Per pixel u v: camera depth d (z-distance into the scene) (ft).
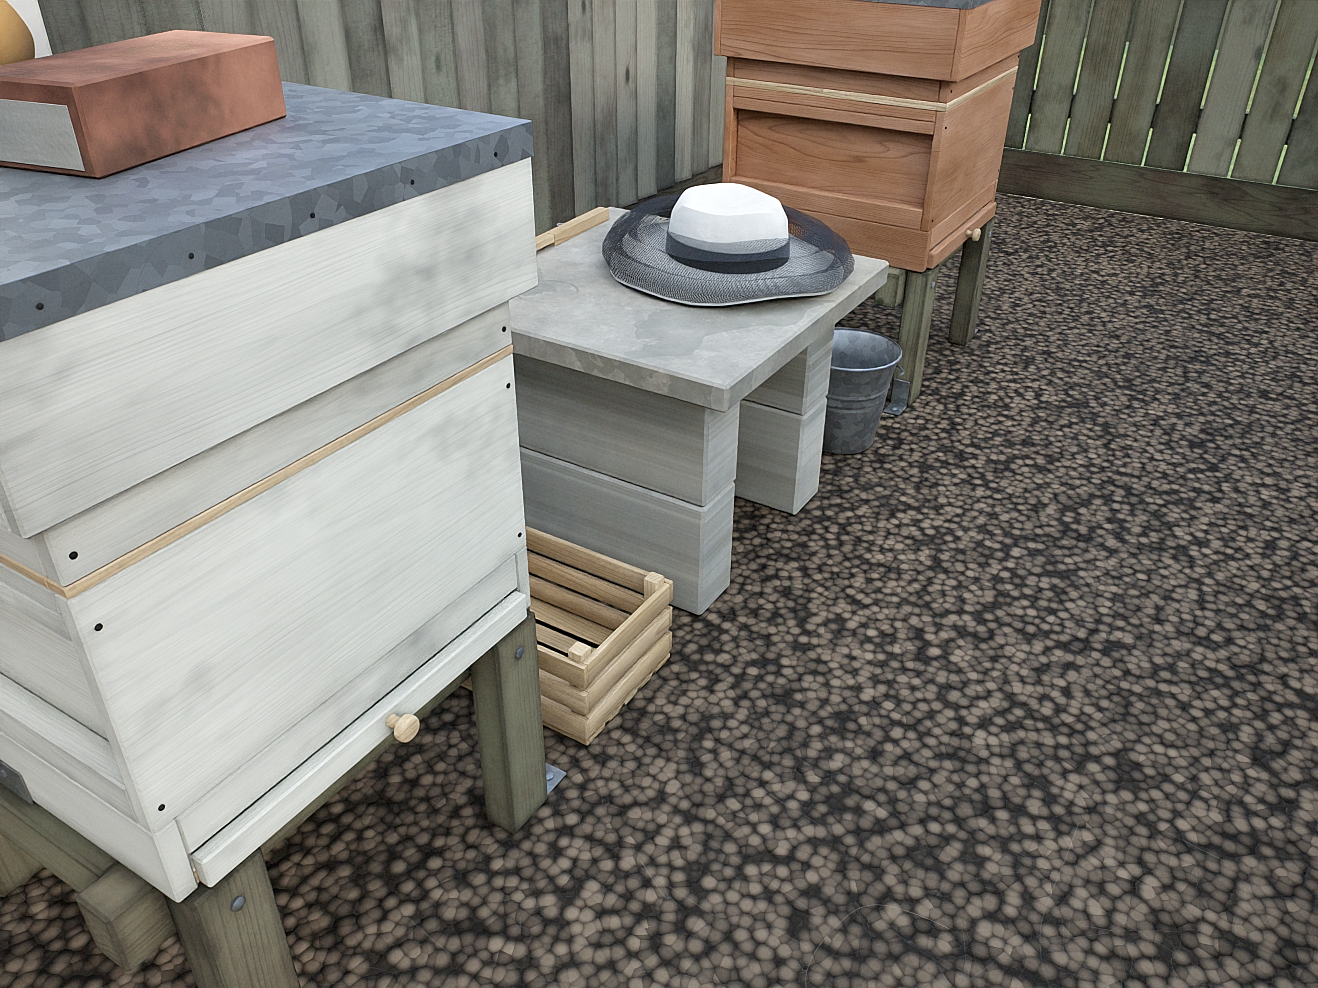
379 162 2.587
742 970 3.706
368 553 3.015
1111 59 10.743
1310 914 3.914
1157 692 4.931
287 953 3.166
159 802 2.614
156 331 2.164
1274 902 3.957
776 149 7.101
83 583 2.260
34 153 2.458
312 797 3.049
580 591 5.220
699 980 3.673
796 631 5.294
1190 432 7.105
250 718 2.800
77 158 2.421
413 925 3.851
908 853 4.138
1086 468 6.688
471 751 4.586
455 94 7.425
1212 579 5.689
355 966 3.710
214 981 2.963
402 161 2.605
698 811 4.311
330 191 2.441
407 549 3.159
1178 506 6.312
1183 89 10.525
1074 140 11.269
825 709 4.821
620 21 8.862
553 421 5.307
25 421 1.983
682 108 10.076
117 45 2.747
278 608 2.773
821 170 6.997
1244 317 8.832
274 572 2.725
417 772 4.481
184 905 2.801
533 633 3.866
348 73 6.576
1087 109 11.067
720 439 4.955
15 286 1.894
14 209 2.245
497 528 3.533
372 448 2.906
